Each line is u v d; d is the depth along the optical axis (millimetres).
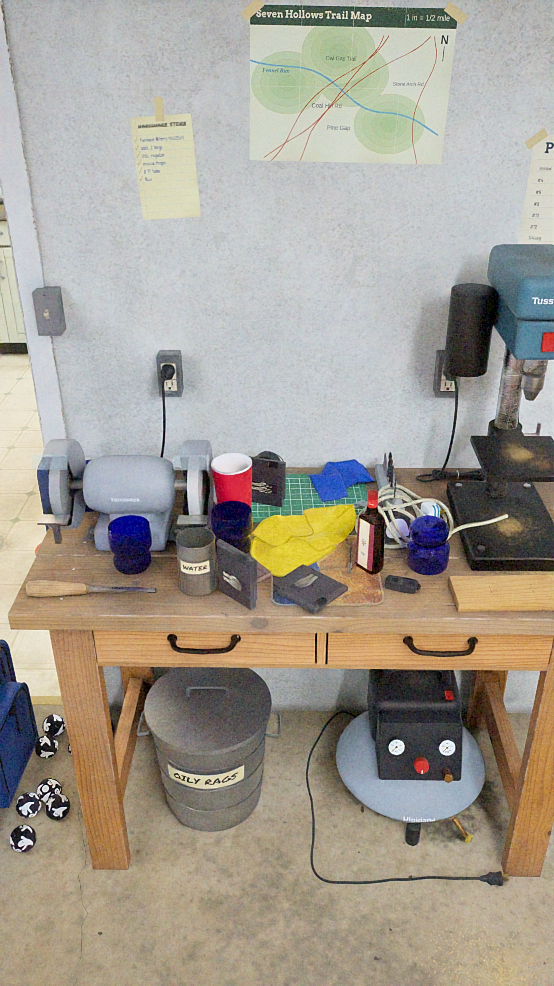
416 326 1873
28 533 3357
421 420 1989
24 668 2647
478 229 1762
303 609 1538
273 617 1521
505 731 2146
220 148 1694
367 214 1752
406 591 1576
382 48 1596
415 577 1625
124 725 2175
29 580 1626
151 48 1606
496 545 1660
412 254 1792
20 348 5207
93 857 1989
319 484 1926
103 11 1577
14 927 1885
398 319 1865
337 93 1637
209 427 2012
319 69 1617
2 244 4795
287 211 1753
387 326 1874
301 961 1811
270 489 1847
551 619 1508
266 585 1606
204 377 1947
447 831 2101
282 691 2440
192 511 1655
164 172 1719
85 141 1694
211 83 1634
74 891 1963
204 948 1839
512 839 1919
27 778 2260
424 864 2019
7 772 2095
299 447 2034
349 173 1712
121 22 1585
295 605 1544
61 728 2371
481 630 1524
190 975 1786
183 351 1916
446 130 1667
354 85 1629
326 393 1960
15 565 3157
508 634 1610
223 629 1537
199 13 1575
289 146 1688
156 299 1856
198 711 1997
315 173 1714
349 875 1994
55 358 1926
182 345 1909
